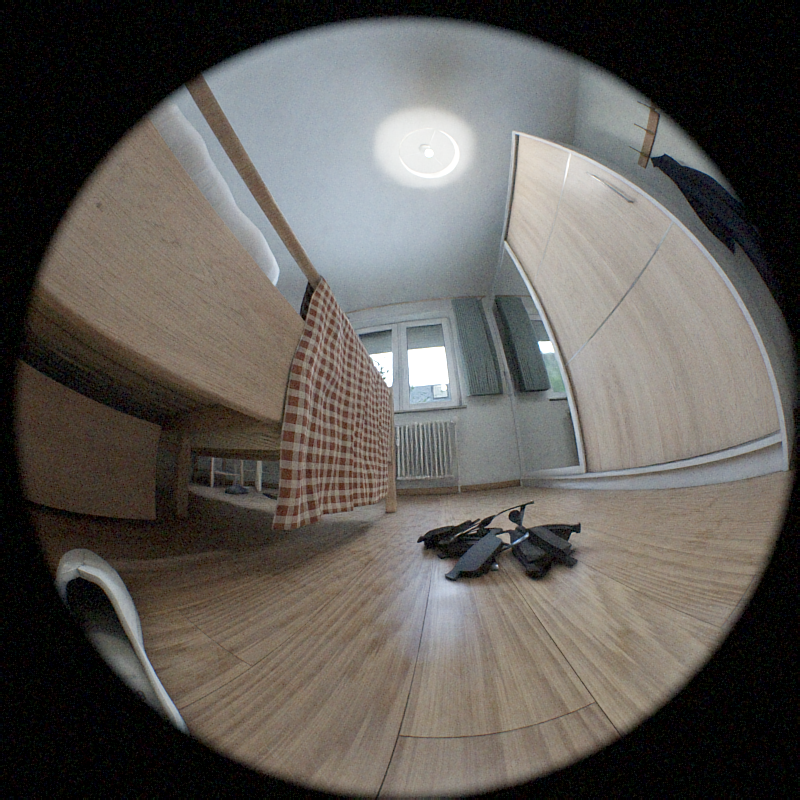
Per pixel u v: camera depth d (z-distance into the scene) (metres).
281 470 0.316
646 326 0.460
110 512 0.145
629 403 0.622
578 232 0.657
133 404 0.383
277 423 0.339
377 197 1.438
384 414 1.065
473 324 2.454
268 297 0.302
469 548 0.388
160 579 0.111
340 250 2.007
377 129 0.767
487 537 0.365
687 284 0.213
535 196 0.848
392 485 1.108
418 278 2.498
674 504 0.242
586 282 0.755
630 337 0.563
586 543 0.298
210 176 0.147
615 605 0.101
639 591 0.096
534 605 0.170
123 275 0.060
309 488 0.390
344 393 0.592
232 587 0.186
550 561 0.261
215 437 0.897
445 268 2.336
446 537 0.423
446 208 1.563
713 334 0.169
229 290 0.216
